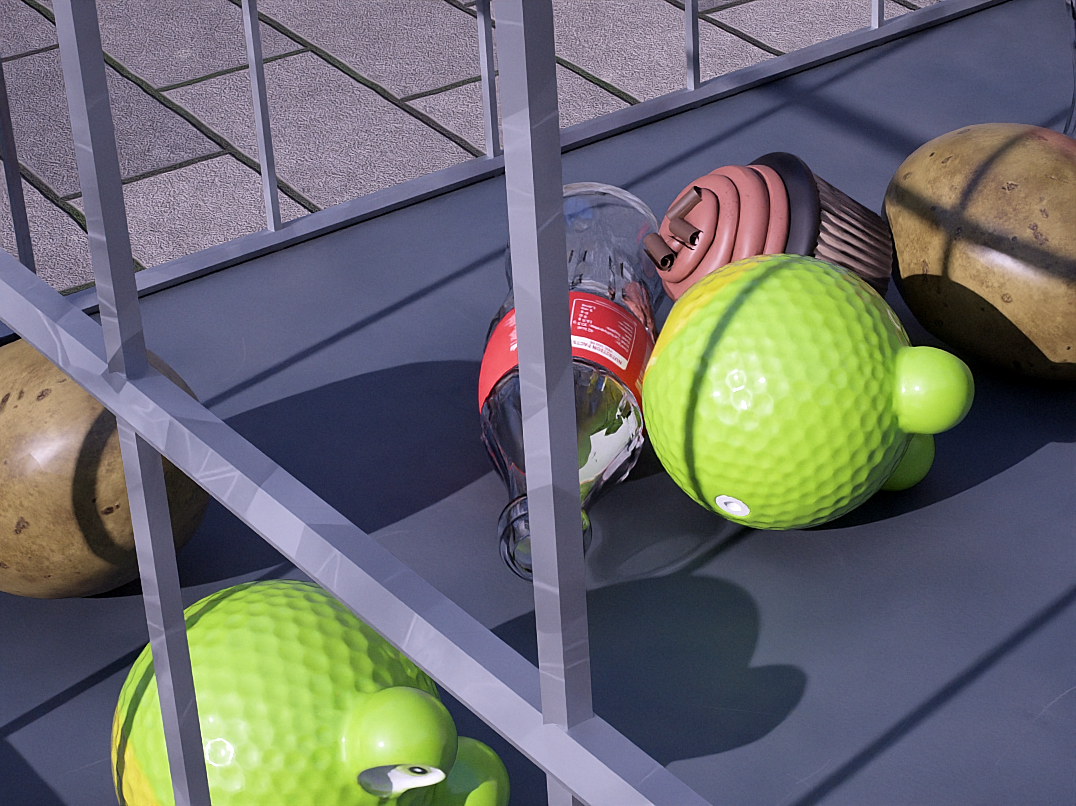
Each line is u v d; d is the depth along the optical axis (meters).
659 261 0.796
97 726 0.692
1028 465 0.777
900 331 0.730
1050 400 0.808
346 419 0.822
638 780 0.247
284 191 1.385
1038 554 0.736
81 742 0.686
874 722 0.674
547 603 0.249
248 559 0.757
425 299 0.888
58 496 0.688
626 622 0.719
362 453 0.804
